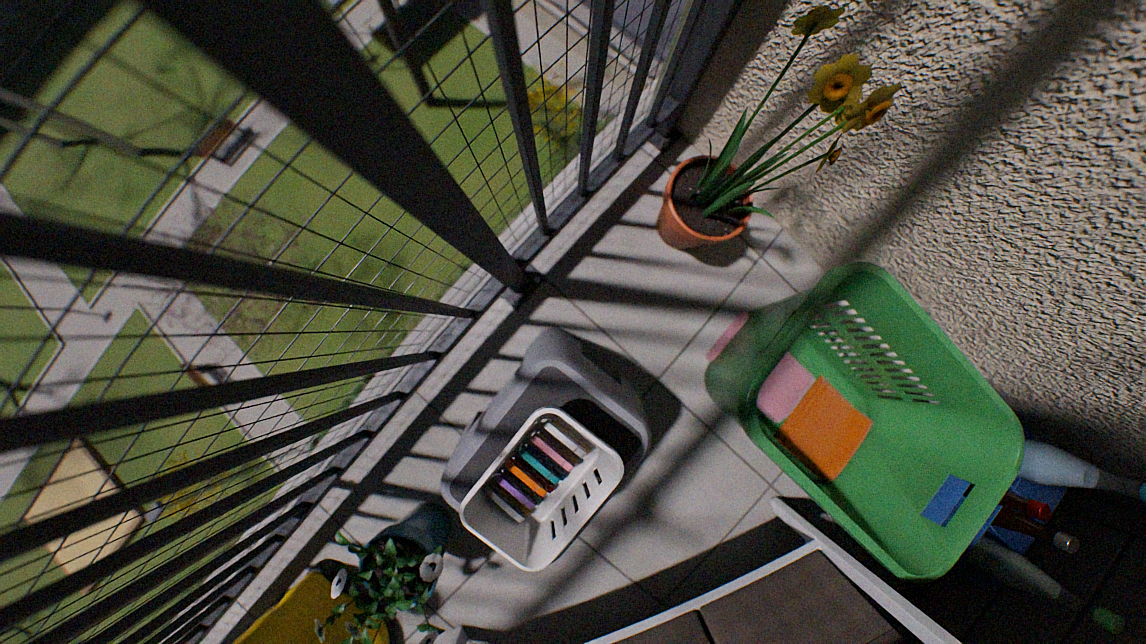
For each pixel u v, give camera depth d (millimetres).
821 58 349
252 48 72
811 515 613
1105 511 431
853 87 220
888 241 471
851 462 584
